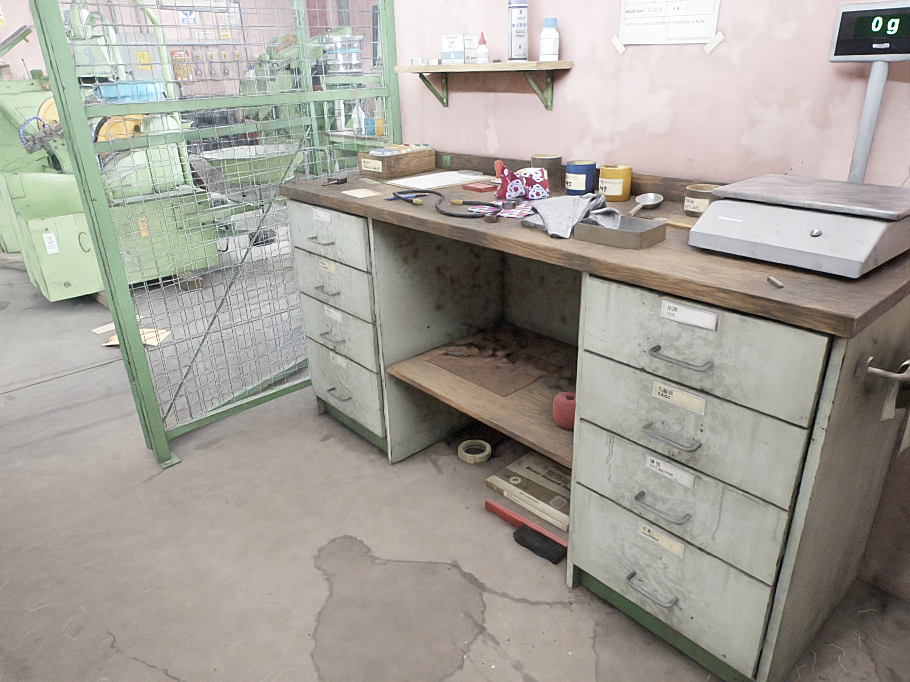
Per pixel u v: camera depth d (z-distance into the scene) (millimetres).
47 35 1614
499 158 2037
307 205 1969
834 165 1350
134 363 1976
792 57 1351
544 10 1775
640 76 1619
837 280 1030
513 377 1846
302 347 2990
